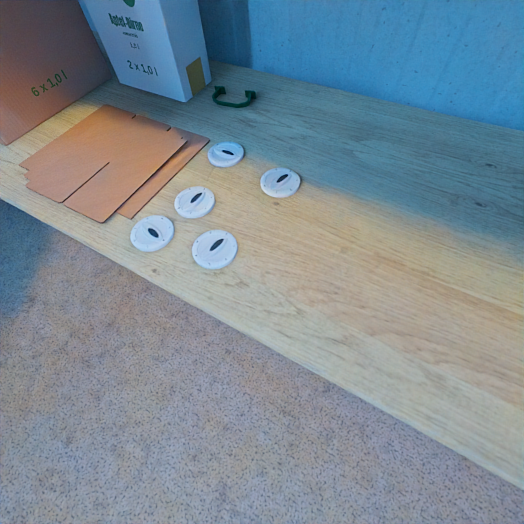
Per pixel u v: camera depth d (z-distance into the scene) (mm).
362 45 587
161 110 615
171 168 512
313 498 425
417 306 360
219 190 482
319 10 581
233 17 672
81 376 531
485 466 285
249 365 527
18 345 569
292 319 360
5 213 758
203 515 421
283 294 378
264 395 500
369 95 653
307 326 354
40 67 571
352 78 642
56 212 475
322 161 507
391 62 584
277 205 458
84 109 632
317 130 553
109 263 659
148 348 552
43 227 726
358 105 589
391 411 306
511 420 293
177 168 511
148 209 468
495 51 501
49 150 557
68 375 534
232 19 678
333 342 342
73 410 502
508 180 462
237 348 544
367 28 562
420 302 363
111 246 433
